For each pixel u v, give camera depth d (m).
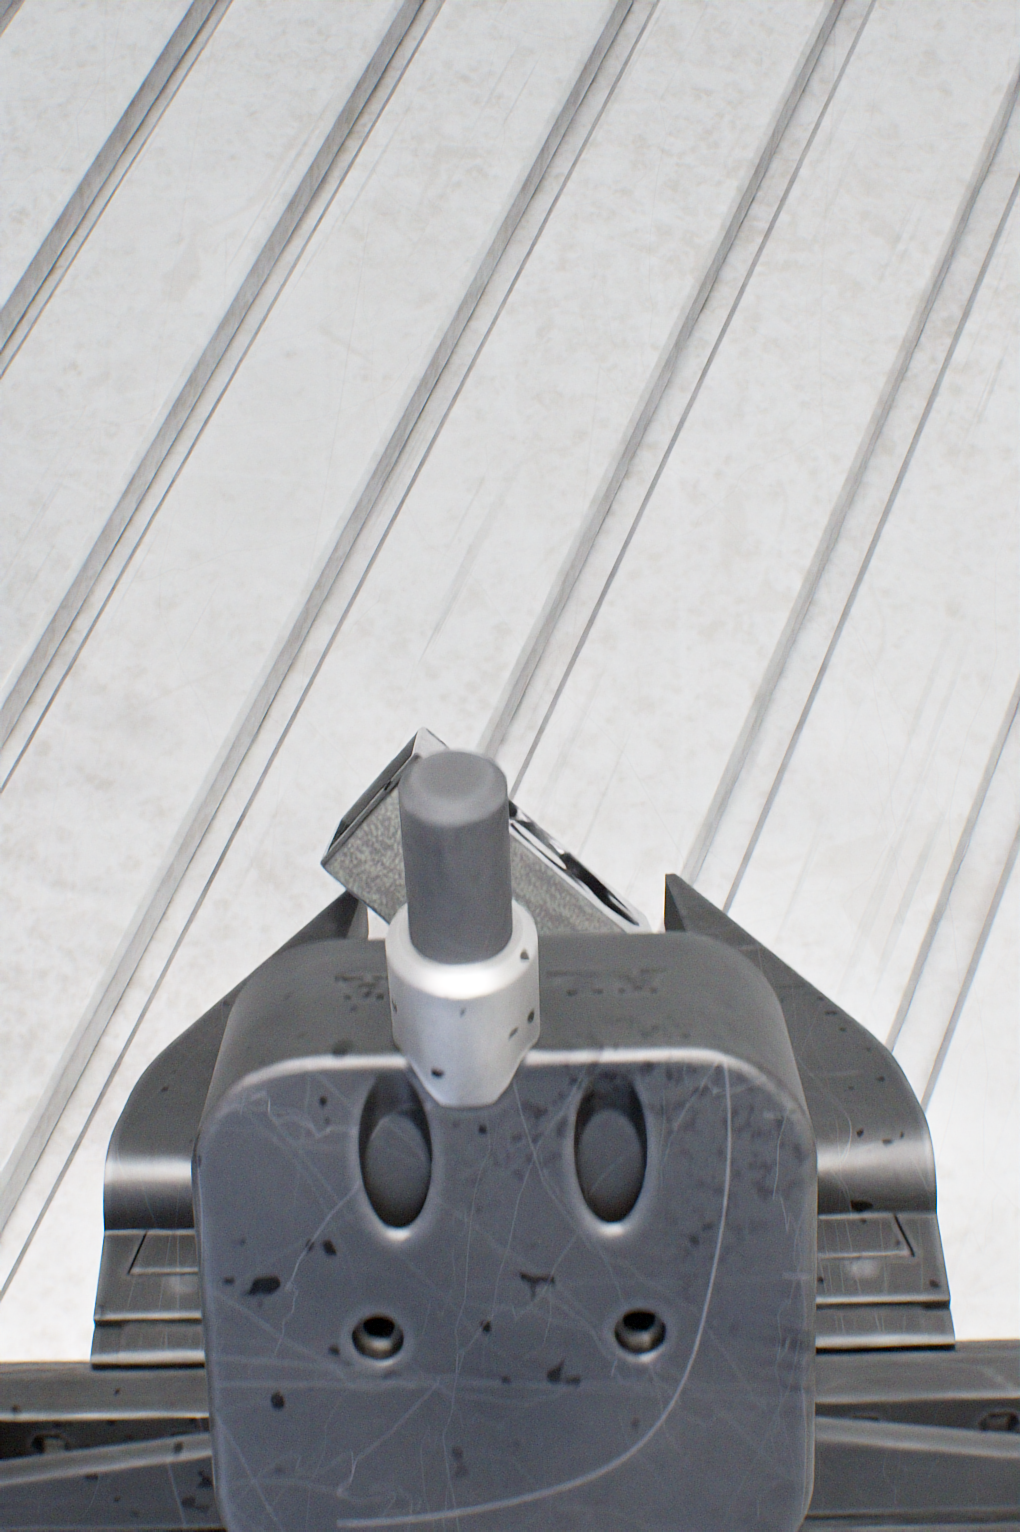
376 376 0.534
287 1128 0.190
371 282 0.546
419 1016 0.184
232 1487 0.199
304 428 0.528
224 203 0.557
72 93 0.574
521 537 0.514
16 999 0.471
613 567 0.511
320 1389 0.196
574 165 0.559
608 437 0.525
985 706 0.492
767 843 0.480
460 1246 0.193
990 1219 0.445
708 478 0.519
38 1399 0.280
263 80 0.574
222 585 0.511
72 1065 0.469
